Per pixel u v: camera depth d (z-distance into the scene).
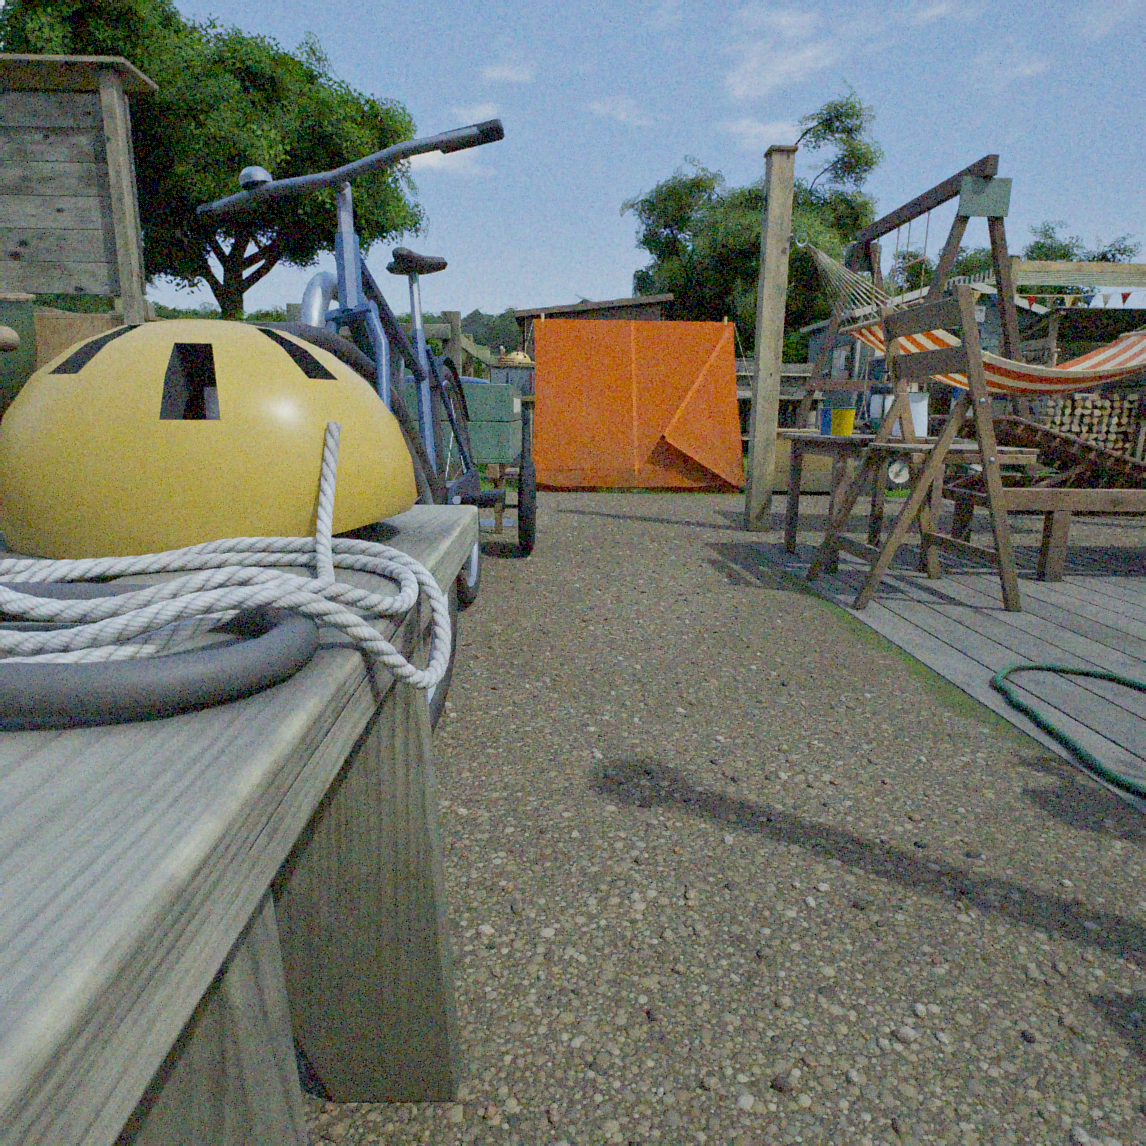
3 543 0.457
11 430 0.416
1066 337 7.816
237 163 16.983
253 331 0.441
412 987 0.573
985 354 3.104
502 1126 0.577
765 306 3.319
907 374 2.317
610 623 1.961
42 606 0.255
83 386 0.403
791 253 18.189
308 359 0.449
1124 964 0.758
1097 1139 0.573
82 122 3.125
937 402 14.918
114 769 0.174
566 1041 0.656
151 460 0.389
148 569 0.377
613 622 1.971
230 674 0.209
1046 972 0.746
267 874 0.180
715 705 1.418
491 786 1.100
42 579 0.344
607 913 0.824
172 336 0.420
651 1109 0.593
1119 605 2.209
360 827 0.545
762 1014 0.688
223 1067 0.233
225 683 0.208
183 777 0.171
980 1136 0.574
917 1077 0.625
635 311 12.103
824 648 1.775
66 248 3.222
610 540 3.239
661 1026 0.673
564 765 1.169
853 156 19.869
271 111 18.108
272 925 0.257
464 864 0.910
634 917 0.819
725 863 0.919
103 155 3.152
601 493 5.124
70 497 0.397
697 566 2.711
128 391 0.397
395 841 0.548
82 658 0.232
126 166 3.135
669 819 1.017
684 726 1.321
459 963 0.747
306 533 0.416
